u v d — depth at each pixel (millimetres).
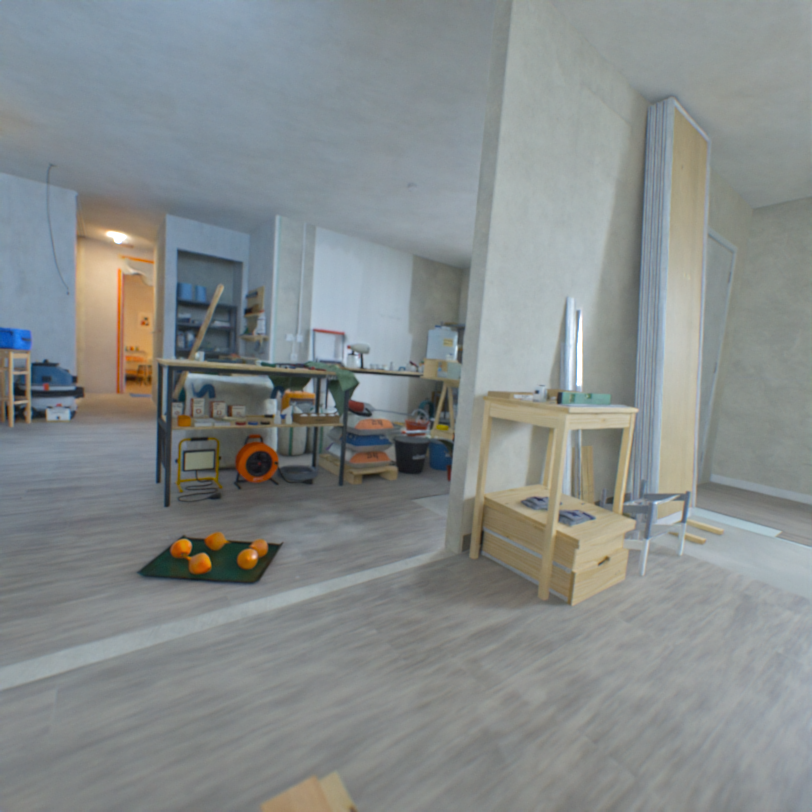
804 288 3328
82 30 2160
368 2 1855
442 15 1892
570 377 2157
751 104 2310
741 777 902
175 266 5135
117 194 4491
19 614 1242
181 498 2313
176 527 1933
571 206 2058
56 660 1074
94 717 921
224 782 804
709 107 2362
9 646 1111
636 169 2378
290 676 1085
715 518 2726
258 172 3672
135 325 10927
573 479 2330
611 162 2218
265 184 3917
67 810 735
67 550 1641
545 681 1140
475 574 1713
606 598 1606
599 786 856
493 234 1760
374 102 2560
